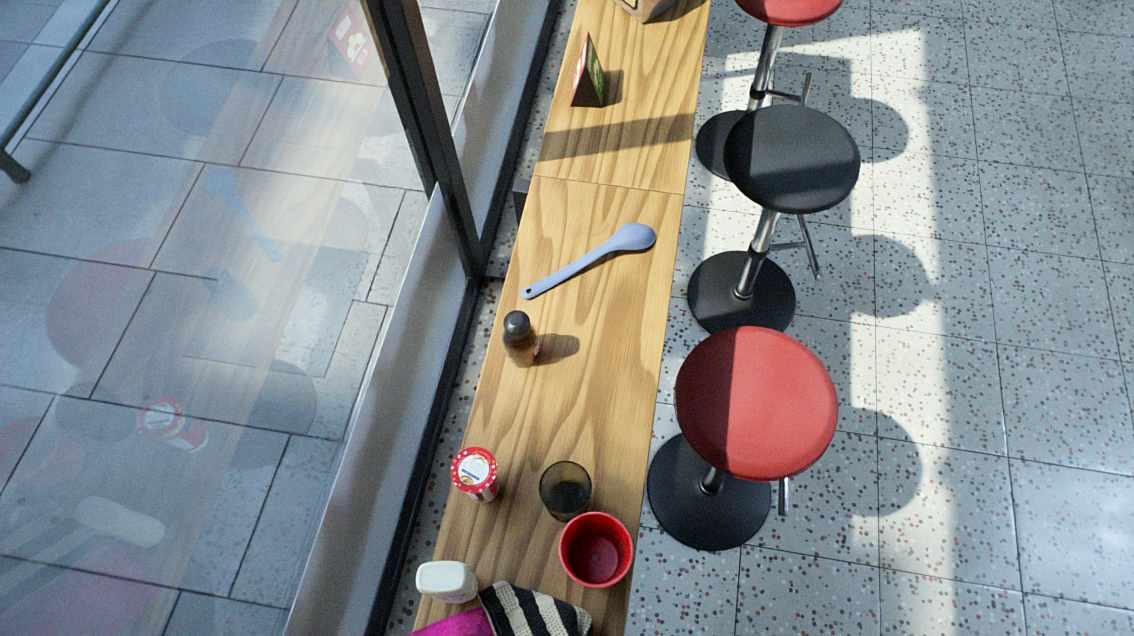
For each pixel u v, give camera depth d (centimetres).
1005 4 319.6
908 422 228.9
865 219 265.8
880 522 214.3
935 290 251.4
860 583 206.4
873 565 208.7
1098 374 236.0
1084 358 238.7
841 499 217.6
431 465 165.5
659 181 146.8
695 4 171.6
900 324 245.3
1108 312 246.8
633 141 151.9
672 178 147.1
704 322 244.8
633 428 122.1
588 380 126.4
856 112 290.5
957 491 218.5
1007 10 317.8
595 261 137.9
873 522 214.3
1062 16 315.6
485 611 106.9
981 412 230.2
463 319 179.2
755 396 151.4
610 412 123.5
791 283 251.8
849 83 298.0
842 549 210.8
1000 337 242.7
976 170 276.1
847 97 294.4
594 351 129.0
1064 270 254.8
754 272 231.5
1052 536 212.0
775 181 178.4
